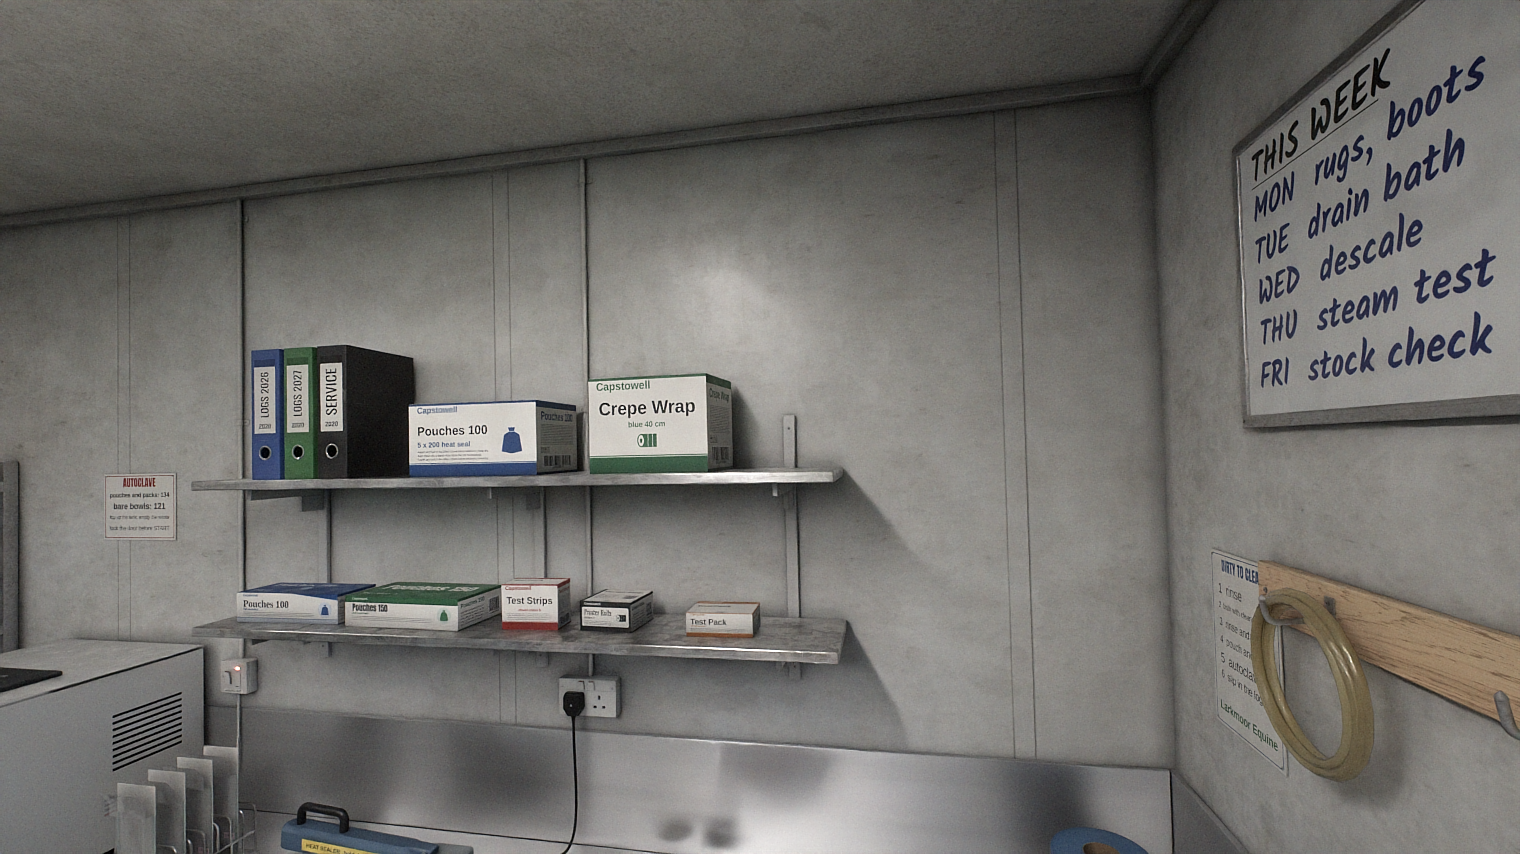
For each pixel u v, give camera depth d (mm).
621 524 1613
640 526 1603
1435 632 674
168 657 1740
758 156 1560
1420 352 690
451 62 1275
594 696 1585
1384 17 720
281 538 1811
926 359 1474
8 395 2021
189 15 1123
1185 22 1163
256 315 1841
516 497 1671
